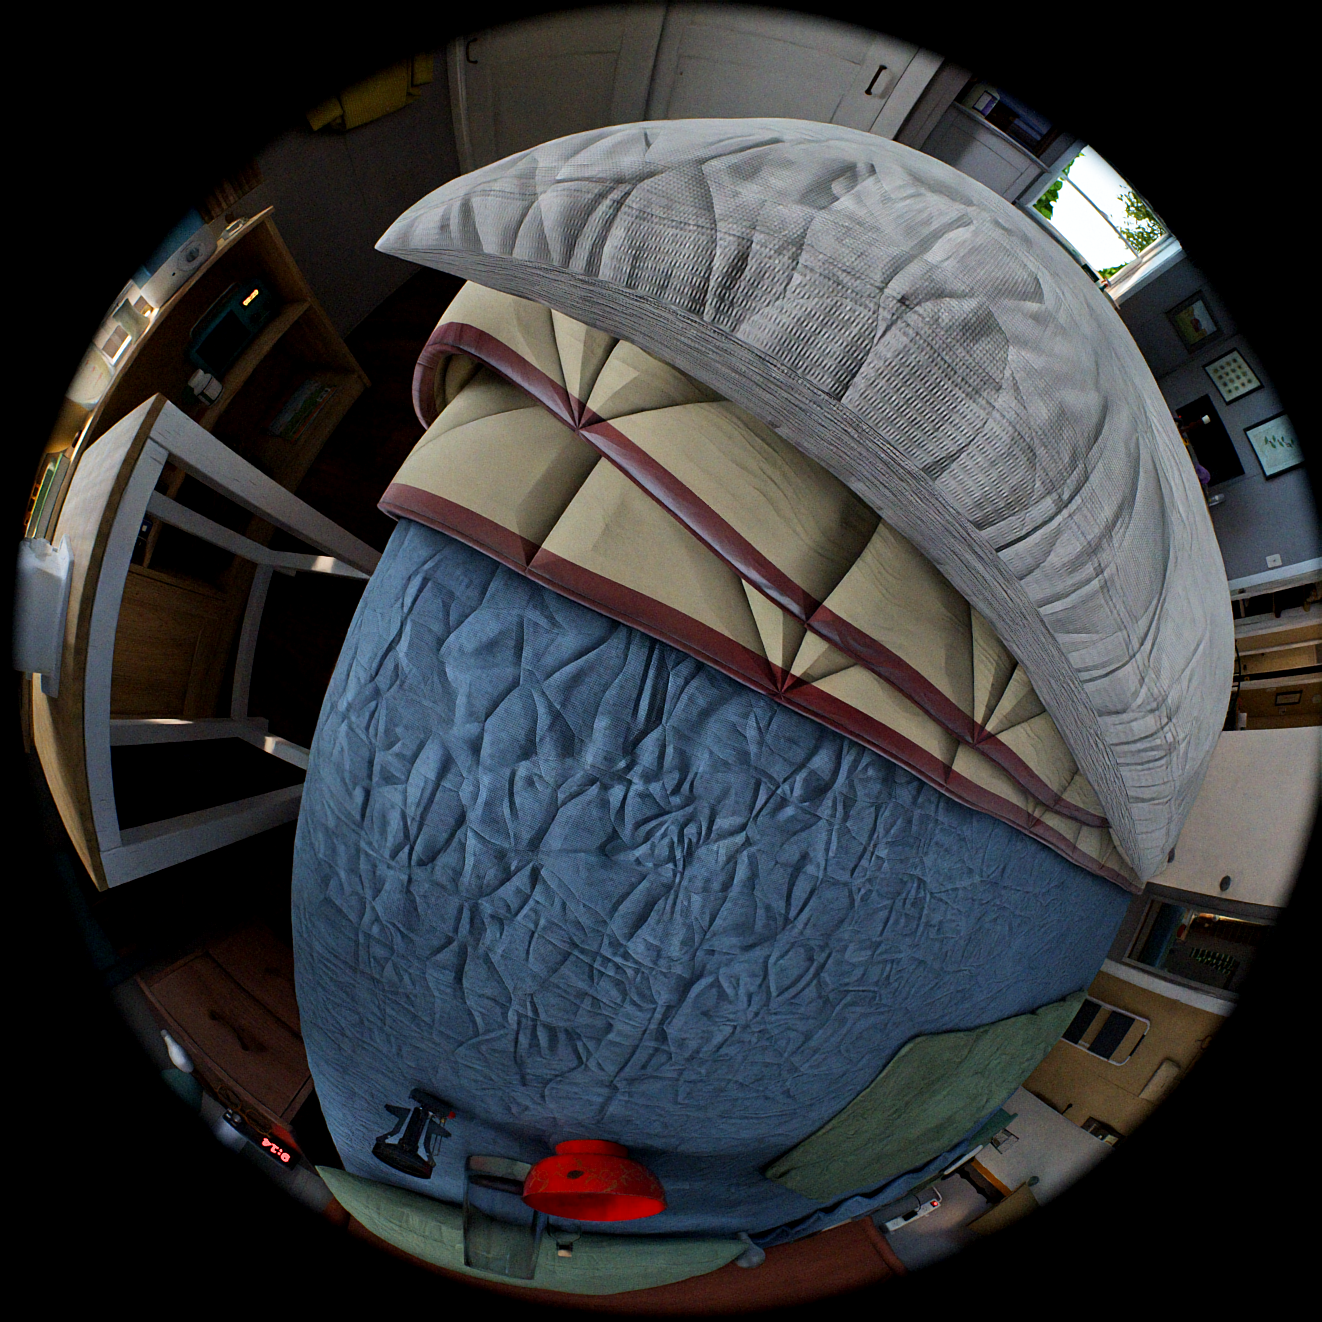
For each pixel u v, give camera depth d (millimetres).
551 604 200
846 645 183
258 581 555
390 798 175
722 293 69
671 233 58
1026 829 221
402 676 181
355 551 475
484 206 53
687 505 165
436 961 166
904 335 59
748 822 204
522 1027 167
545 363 142
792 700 196
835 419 90
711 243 58
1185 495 52
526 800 186
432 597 189
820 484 149
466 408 181
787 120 51
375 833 170
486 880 178
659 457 154
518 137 406
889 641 178
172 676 417
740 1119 177
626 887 192
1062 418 54
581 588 184
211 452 158
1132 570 64
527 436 184
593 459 191
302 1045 245
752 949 197
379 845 169
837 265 54
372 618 184
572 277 76
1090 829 244
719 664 191
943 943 219
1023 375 53
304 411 630
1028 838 240
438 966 165
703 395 135
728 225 54
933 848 224
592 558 186
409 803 176
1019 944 235
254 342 335
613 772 195
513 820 184
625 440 155
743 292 67
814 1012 197
